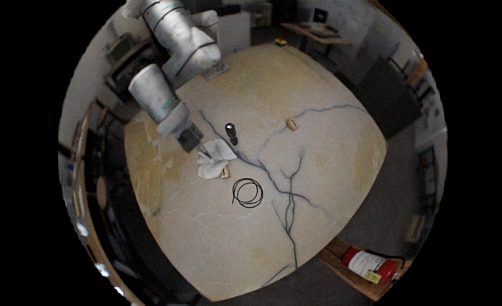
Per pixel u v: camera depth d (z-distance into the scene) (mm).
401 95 481
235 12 917
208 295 306
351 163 530
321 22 1118
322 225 446
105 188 475
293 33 2416
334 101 647
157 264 850
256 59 750
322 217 457
